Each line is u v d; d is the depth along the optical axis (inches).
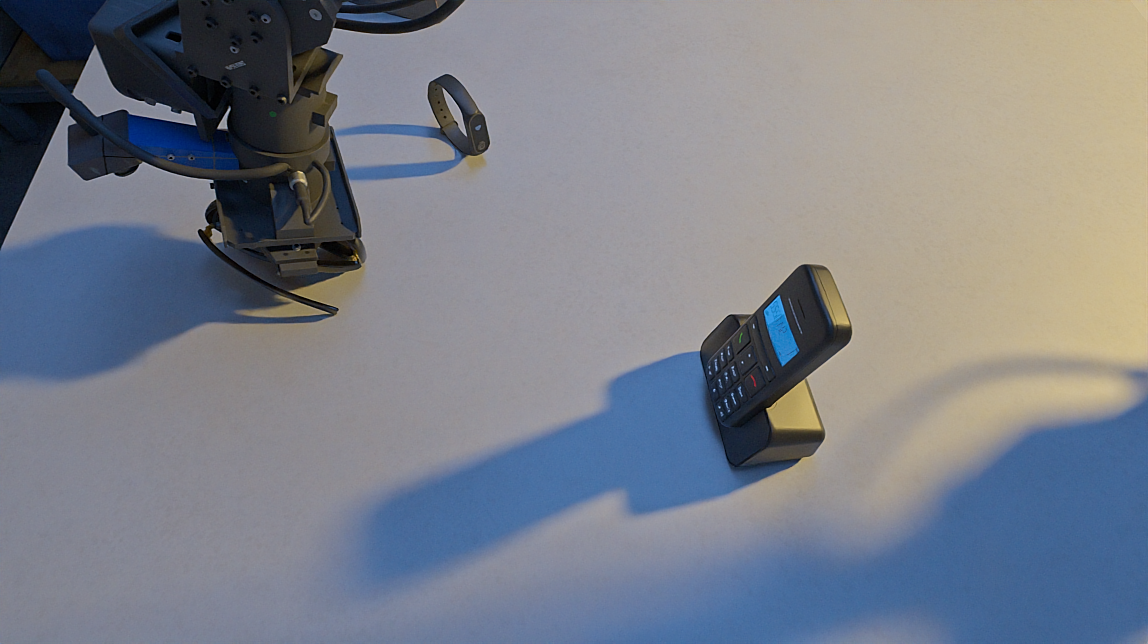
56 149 24.88
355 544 17.51
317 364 20.21
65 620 16.65
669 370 19.98
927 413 19.20
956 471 18.33
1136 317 20.74
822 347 14.46
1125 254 21.95
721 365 18.16
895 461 18.49
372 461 18.65
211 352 20.46
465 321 20.92
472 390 19.72
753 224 22.75
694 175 23.90
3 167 71.20
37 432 19.19
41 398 19.73
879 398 19.45
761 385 16.37
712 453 18.66
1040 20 28.08
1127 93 25.79
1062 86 26.03
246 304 21.33
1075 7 28.49
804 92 26.01
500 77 26.63
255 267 22.06
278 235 17.56
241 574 17.16
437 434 19.03
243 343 20.60
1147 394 19.43
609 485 18.24
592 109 25.66
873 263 21.88
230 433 19.12
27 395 19.79
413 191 23.66
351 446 18.88
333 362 20.24
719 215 22.96
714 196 23.39
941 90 25.99
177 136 16.54
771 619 16.49
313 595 16.89
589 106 25.74
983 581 16.89
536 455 18.69
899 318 20.81
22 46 70.42
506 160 24.36
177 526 17.80
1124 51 27.03
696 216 22.95
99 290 21.66
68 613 16.73
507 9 28.83
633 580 16.99
